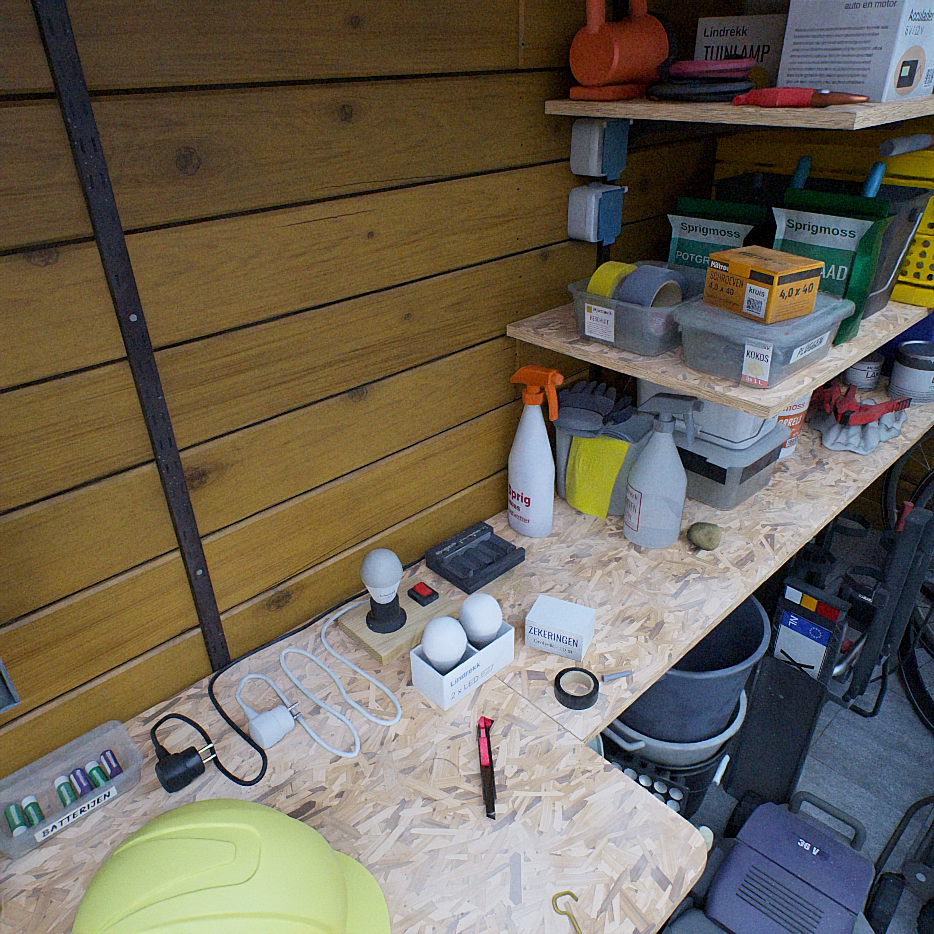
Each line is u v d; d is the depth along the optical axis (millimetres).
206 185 789
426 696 971
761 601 2085
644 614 1101
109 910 583
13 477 758
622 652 1033
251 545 1000
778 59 1015
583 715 937
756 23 1015
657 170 1337
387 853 782
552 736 910
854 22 872
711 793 1912
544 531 1270
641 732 1666
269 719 897
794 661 1679
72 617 857
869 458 1496
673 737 1635
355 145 895
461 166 1020
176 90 744
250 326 894
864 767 1970
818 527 1296
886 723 2095
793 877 1427
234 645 1042
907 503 1919
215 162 787
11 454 749
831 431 1558
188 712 956
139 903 581
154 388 817
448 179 1024
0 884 762
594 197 1164
